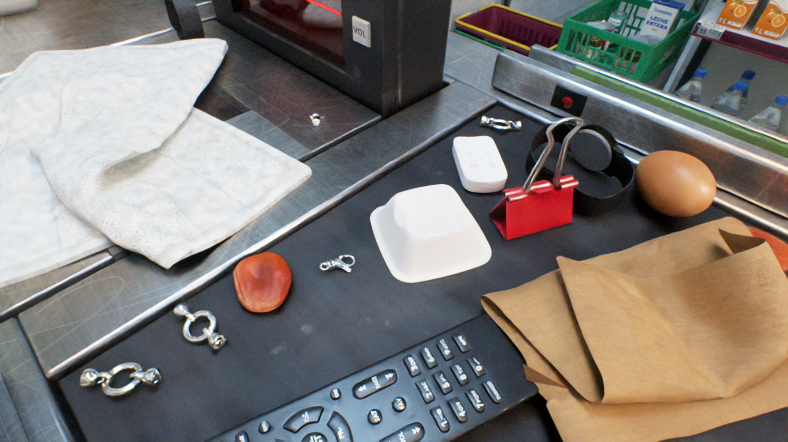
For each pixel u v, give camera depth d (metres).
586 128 0.319
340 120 0.371
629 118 0.340
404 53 0.357
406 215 0.265
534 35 1.911
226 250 0.265
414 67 0.376
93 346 0.219
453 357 0.205
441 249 0.257
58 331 0.223
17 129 0.333
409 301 0.248
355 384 0.193
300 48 0.423
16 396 0.200
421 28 0.356
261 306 0.233
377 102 0.378
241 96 0.394
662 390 0.196
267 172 0.312
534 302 0.226
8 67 0.417
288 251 0.271
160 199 0.271
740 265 0.214
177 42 0.437
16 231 0.266
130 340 0.225
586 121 0.367
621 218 0.302
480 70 0.444
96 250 0.260
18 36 0.515
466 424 0.184
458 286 0.256
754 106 1.480
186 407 0.202
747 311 0.213
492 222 0.295
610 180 0.331
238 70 0.429
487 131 0.373
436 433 0.181
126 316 0.231
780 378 0.220
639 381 0.192
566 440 0.182
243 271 0.246
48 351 0.216
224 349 0.223
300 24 0.420
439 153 0.348
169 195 0.278
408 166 0.335
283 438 0.178
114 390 0.201
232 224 0.275
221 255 0.262
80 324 0.227
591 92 0.352
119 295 0.240
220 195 0.294
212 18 0.520
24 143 0.306
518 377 0.199
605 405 0.199
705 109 0.360
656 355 0.203
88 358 0.219
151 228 0.254
